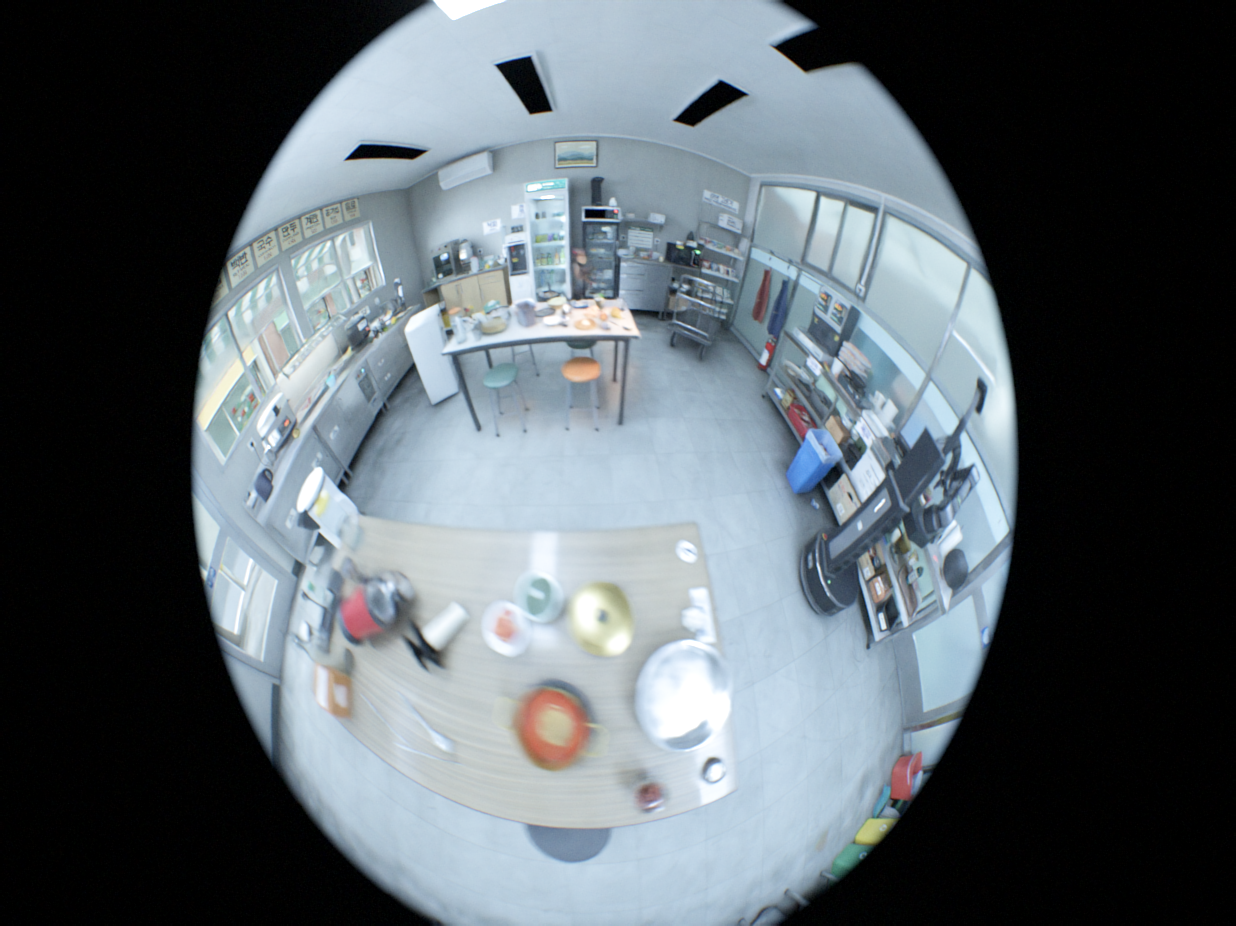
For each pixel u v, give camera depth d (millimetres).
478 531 669
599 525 1542
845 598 891
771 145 1003
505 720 375
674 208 2780
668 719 389
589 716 394
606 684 454
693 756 331
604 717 405
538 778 297
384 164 779
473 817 405
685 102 903
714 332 2930
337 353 1450
